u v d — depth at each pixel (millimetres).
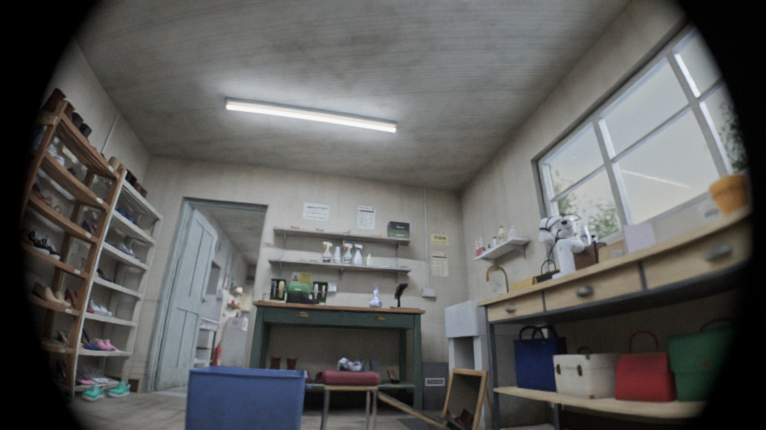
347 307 2732
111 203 2304
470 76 2409
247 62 2298
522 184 2838
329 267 3371
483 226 3479
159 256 3107
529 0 1804
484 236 3436
